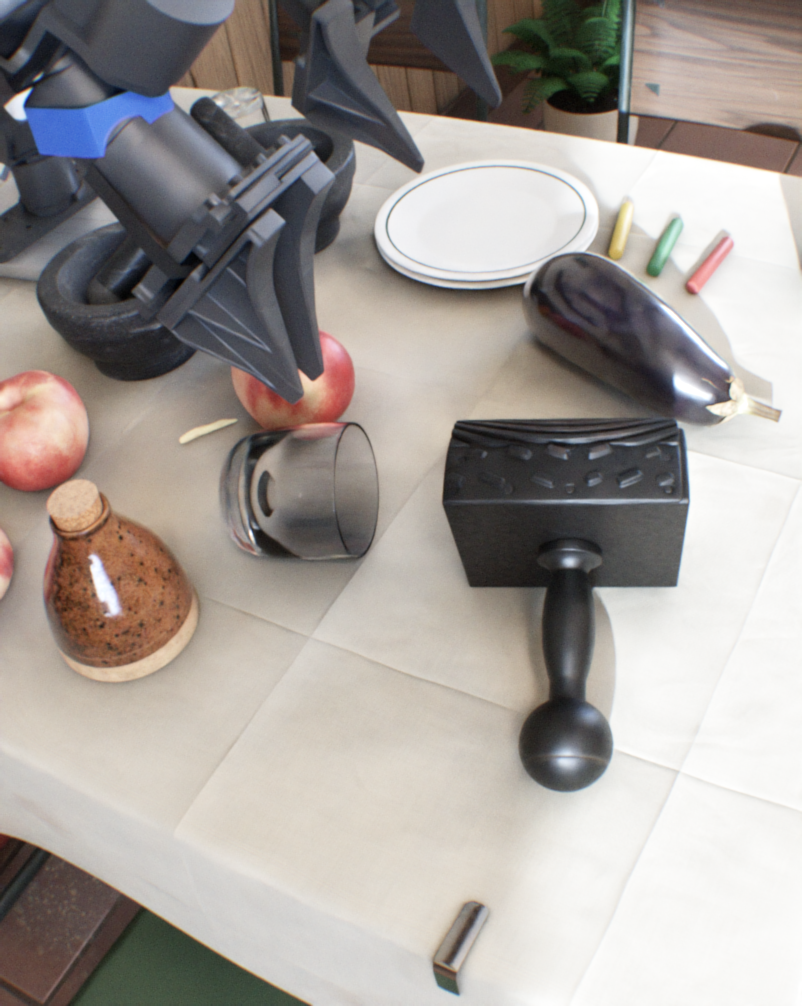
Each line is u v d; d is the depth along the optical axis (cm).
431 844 64.7
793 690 68.3
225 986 89.9
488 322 96.4
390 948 61.8
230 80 191.4
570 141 115.9
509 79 282.0
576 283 84.9
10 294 109.8
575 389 89.3
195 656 76.1
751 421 84.6
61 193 113.5
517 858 63.4
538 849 63.6
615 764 66.7
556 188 105.8
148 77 51.7
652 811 64.2
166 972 91.3
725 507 79.1
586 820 64.4
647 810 64.3
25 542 85.6
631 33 137.4
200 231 53.8
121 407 95.0
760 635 71.5
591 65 228.0
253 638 76.6
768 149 253.4
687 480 62.4
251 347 61.2
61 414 84.9
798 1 126.3
